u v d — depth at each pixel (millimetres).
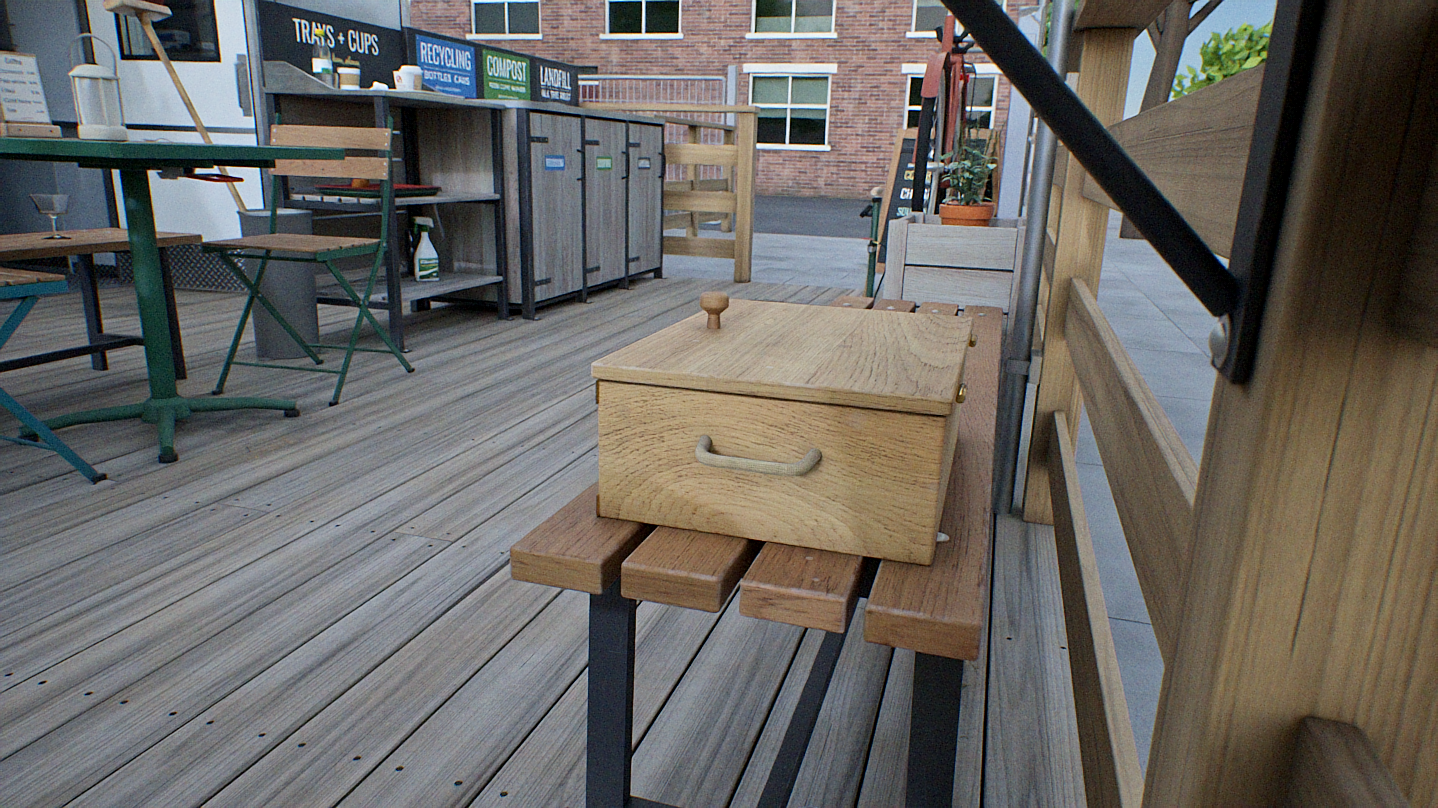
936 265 2176
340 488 2081
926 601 649
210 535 1815
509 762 1171
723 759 1189
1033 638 1519
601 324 4183
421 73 3836
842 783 1152
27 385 2847
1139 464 824
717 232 9383
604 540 733
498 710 1279
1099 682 919
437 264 3922
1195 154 730
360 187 3528
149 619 1494
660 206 5638
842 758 1200
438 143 4146
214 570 1668
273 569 1679
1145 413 839
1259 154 376
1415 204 327
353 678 1344
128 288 4711
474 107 3892
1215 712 392
